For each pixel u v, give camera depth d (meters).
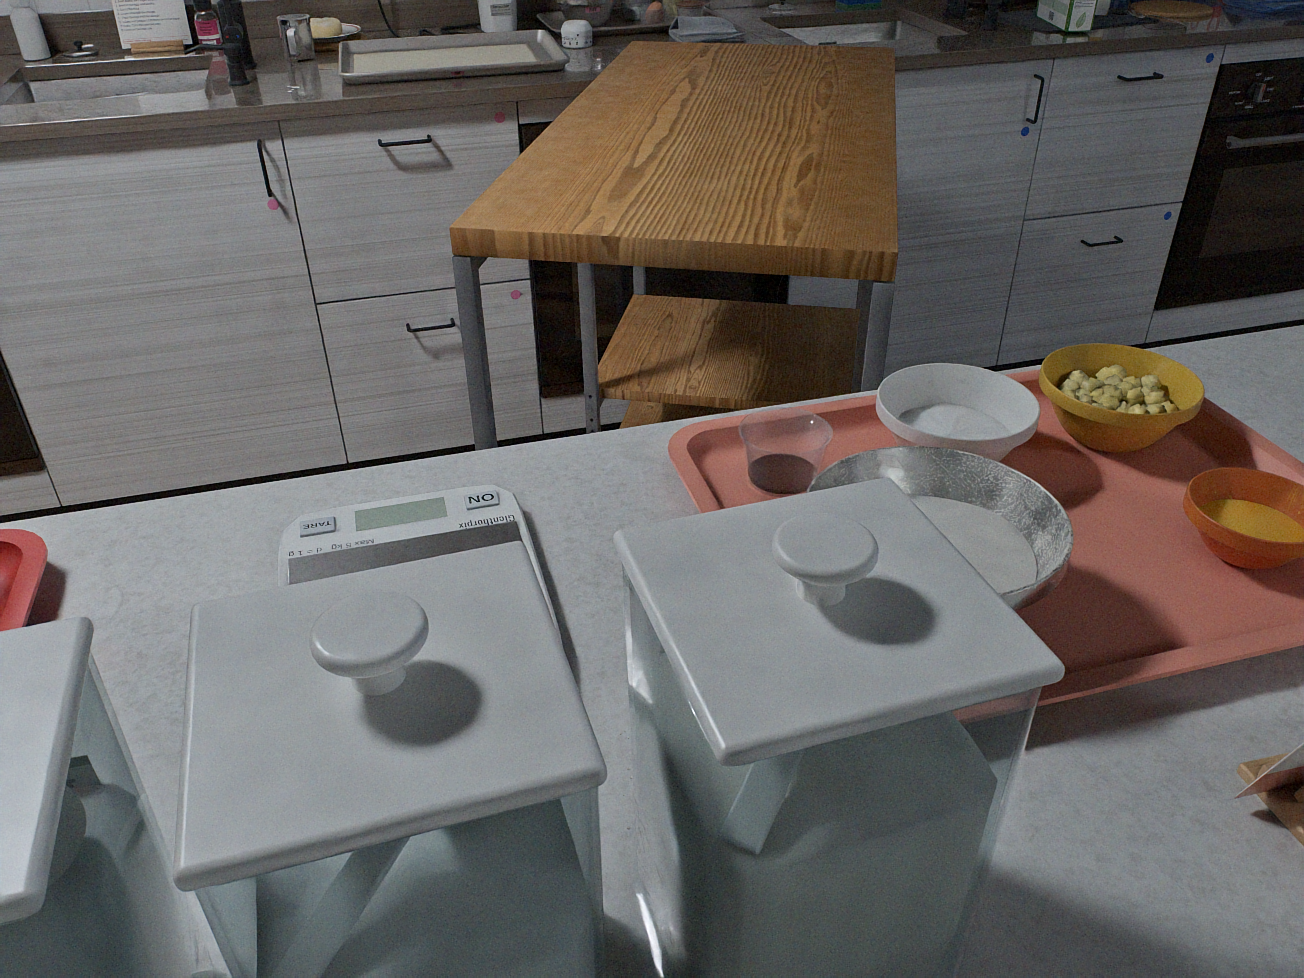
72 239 2.019
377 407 2.379
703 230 1.173
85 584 0.721
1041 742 0.593
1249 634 0.633
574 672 0.644
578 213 1.224
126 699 0.629
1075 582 0.702
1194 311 2.886
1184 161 2.615
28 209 1.971
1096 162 2.547
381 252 2.193
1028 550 0.660
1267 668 0.640
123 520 0.784
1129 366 0.873
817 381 1.950
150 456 2.295
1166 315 2.867
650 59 1.902
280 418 2.330
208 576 0.727
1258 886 0.515
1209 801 0.557
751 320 2.174
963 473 0.703
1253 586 0.697
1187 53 2.456
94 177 1.972
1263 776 0.527
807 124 1.530
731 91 1.698
